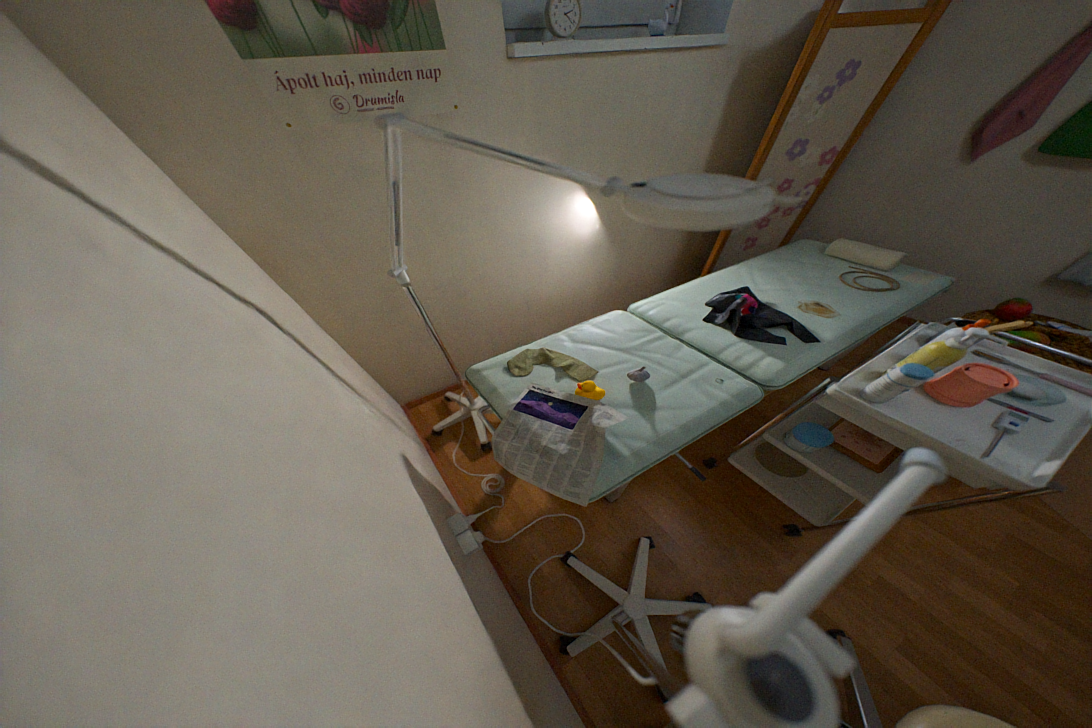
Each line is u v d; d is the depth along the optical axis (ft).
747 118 4.537
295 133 2.442
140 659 0.538
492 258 4.170
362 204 3.004
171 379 1.024
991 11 4.155
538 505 4.276
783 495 3.648
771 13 3.578
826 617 3.311
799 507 3.546
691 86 3.755
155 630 0.580
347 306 3.679
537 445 2.683
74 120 1.571
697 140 4.389
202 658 0.617
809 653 1.086
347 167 2.747
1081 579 3.441
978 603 3.336
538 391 3.077
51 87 1.579
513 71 2.820
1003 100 4.435
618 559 3.777
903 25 3.793
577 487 2.407
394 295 3.869
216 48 1.997
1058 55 3.890
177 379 1.048
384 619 1.209
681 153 4.420
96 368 0.813
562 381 3.170
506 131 3.145
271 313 2.388
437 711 1.139
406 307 4.078
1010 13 4.069
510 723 1.575
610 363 3.321
